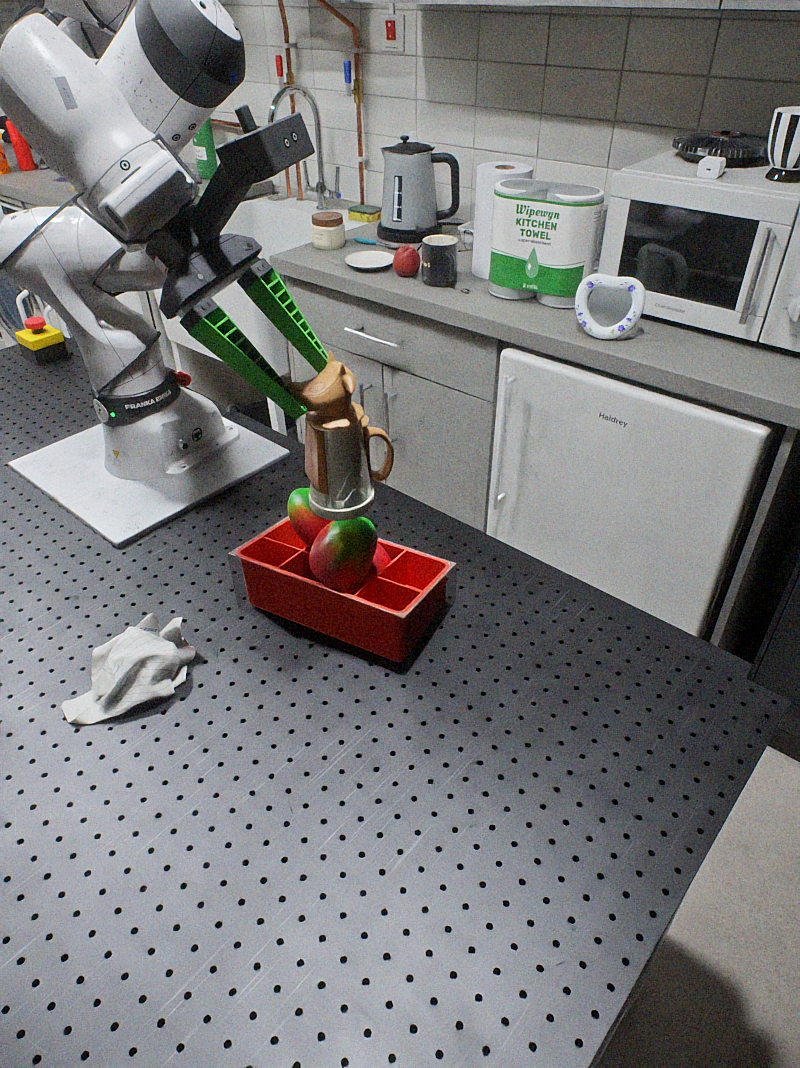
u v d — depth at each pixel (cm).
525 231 150.2
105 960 59.9
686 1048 125.4
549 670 84.1
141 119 65.0
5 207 262.5
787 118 124.7
